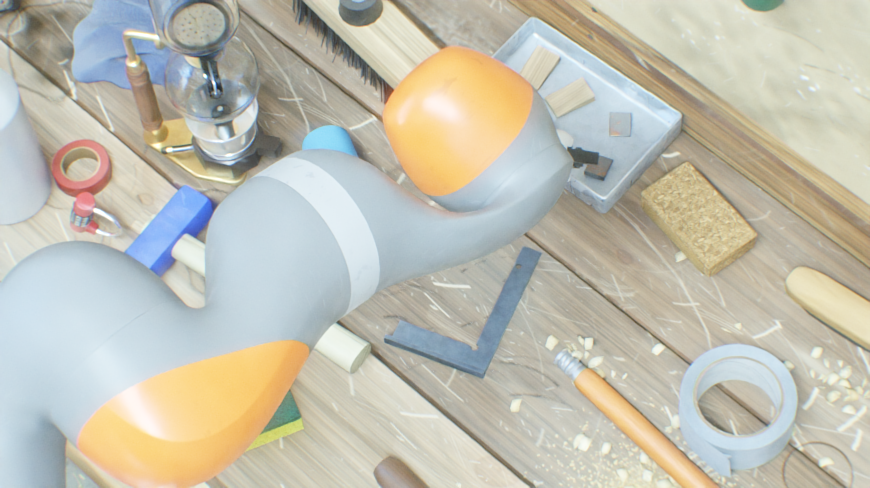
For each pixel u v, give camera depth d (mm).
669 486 2185
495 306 2290
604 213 2340
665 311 2280
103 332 1733
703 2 2143
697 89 2308
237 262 1818
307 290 1817
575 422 2227
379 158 2389
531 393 2245
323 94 2433
